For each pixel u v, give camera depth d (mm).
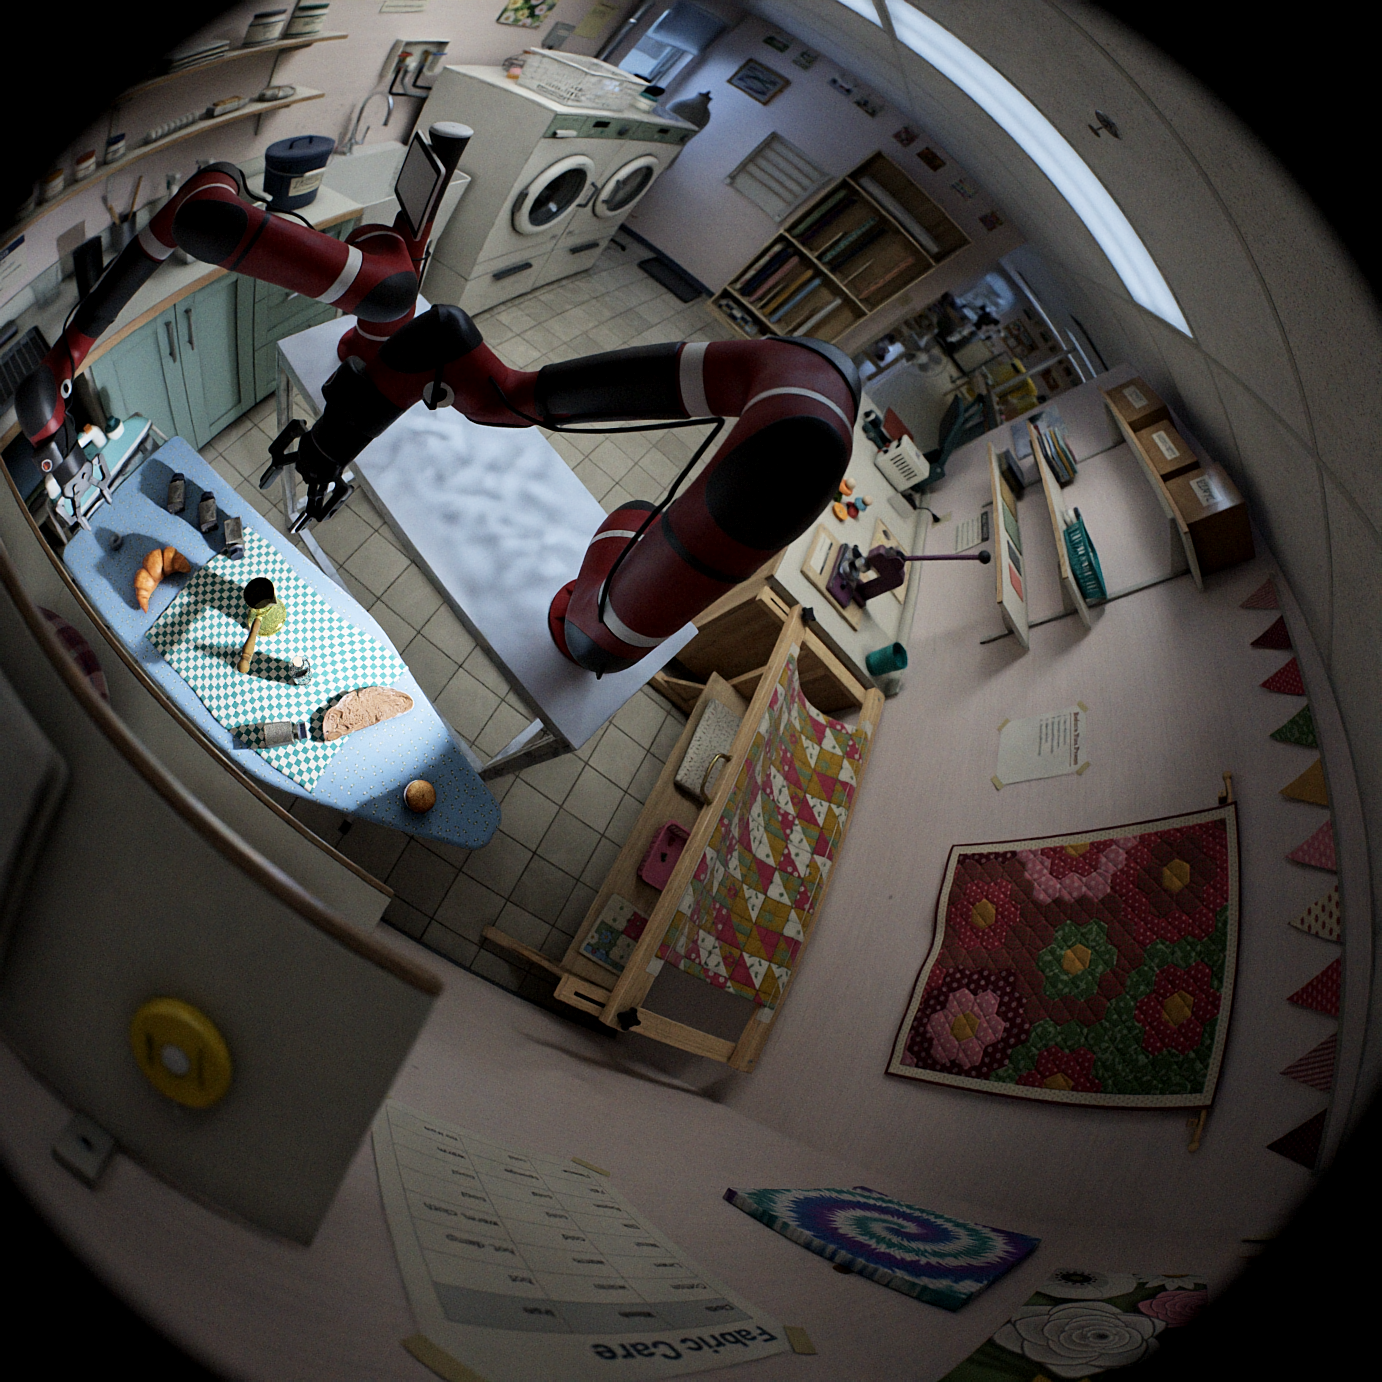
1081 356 3876
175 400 947
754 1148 771
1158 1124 367
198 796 366
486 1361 78
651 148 1637
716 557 460
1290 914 366
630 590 550
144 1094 87
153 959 117
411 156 497
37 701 101
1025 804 1121
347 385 429
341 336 874
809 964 1354
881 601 2009
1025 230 1684
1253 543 698
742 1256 292
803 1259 299
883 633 1958
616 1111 728
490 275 1879
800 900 1361
